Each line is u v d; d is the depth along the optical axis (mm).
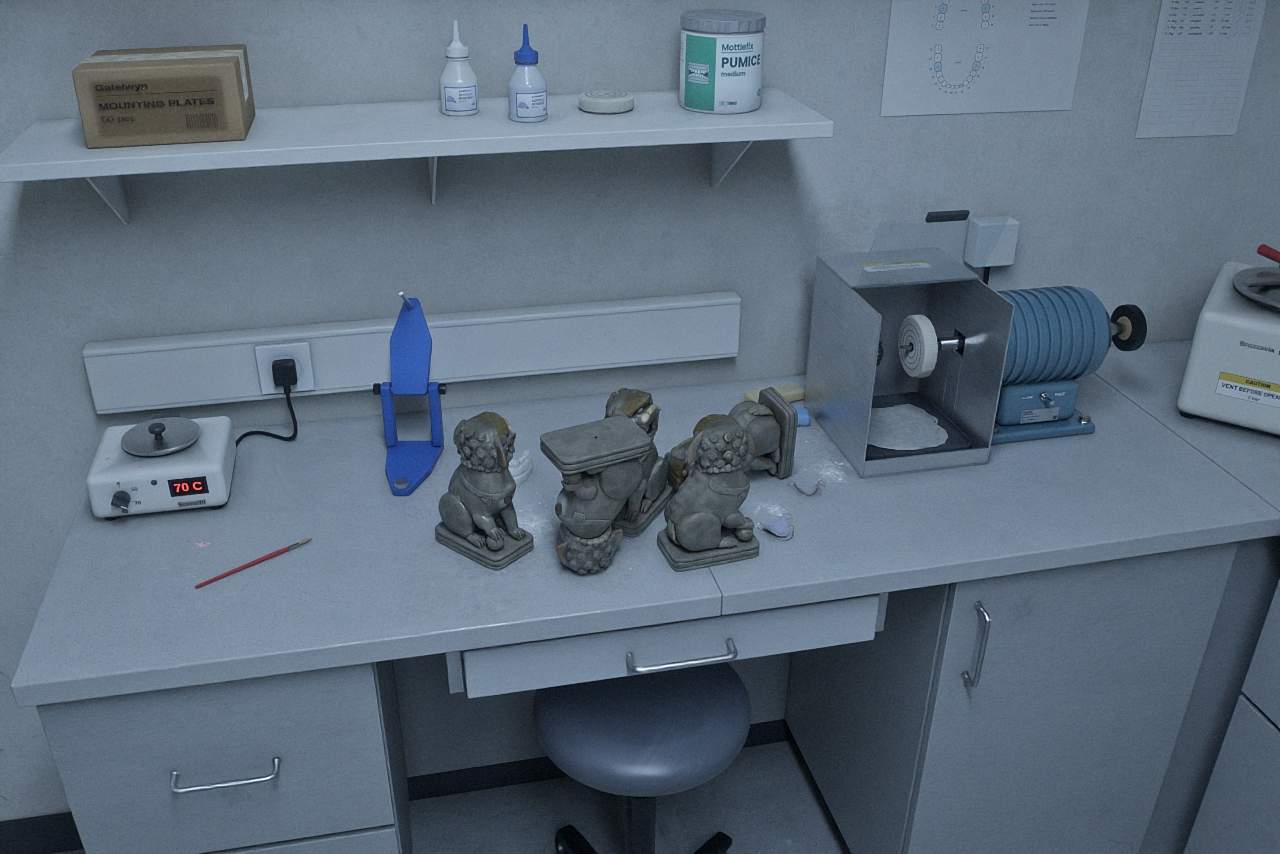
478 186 1775
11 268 1669
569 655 1486
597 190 1822
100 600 1444
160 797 1445
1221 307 1845
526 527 1608
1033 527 1618
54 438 1807
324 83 1651
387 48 1648
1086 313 1797
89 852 1461
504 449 1473
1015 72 1886
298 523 1612
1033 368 1797
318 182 1715
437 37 1657
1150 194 2060
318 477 1726
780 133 1573
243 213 1711
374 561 1530
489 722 2237
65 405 1786
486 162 1760
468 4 1645
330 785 1499
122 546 1554
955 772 1774
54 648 1357
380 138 1479
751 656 1559
